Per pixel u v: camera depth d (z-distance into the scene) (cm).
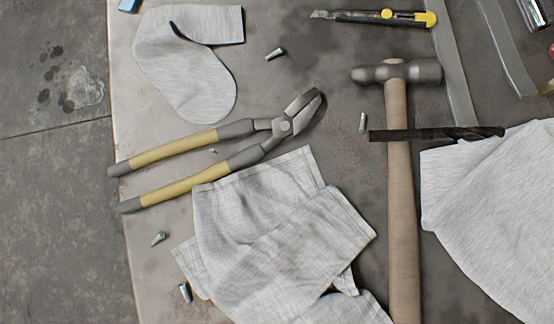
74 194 126.2
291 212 38.4
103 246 122.5
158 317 36.1
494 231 36.8
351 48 42.4
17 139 130.2
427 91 41.4
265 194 38.6
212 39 42.0
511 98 41.3
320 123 40.6
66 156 129.0
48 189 126.4
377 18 42.2
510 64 41.2
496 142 38.2
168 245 37.7
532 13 40.4
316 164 39.4
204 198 37.8
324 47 42.4
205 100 40.8
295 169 39.3
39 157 128.8
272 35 42.7
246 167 39.5
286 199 38.7
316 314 32.9
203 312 36.3
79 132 131.0
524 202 37.5
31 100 133.5
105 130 131.2
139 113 40.7
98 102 133.4
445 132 37.6
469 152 37.5
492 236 36.8
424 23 41.6
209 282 35.3
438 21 42.3
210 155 39.8
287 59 42.1
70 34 139.3
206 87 41.1
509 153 37.4
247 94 41.2
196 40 41.8
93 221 124.3
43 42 138.6
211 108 40.5
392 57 42.2
